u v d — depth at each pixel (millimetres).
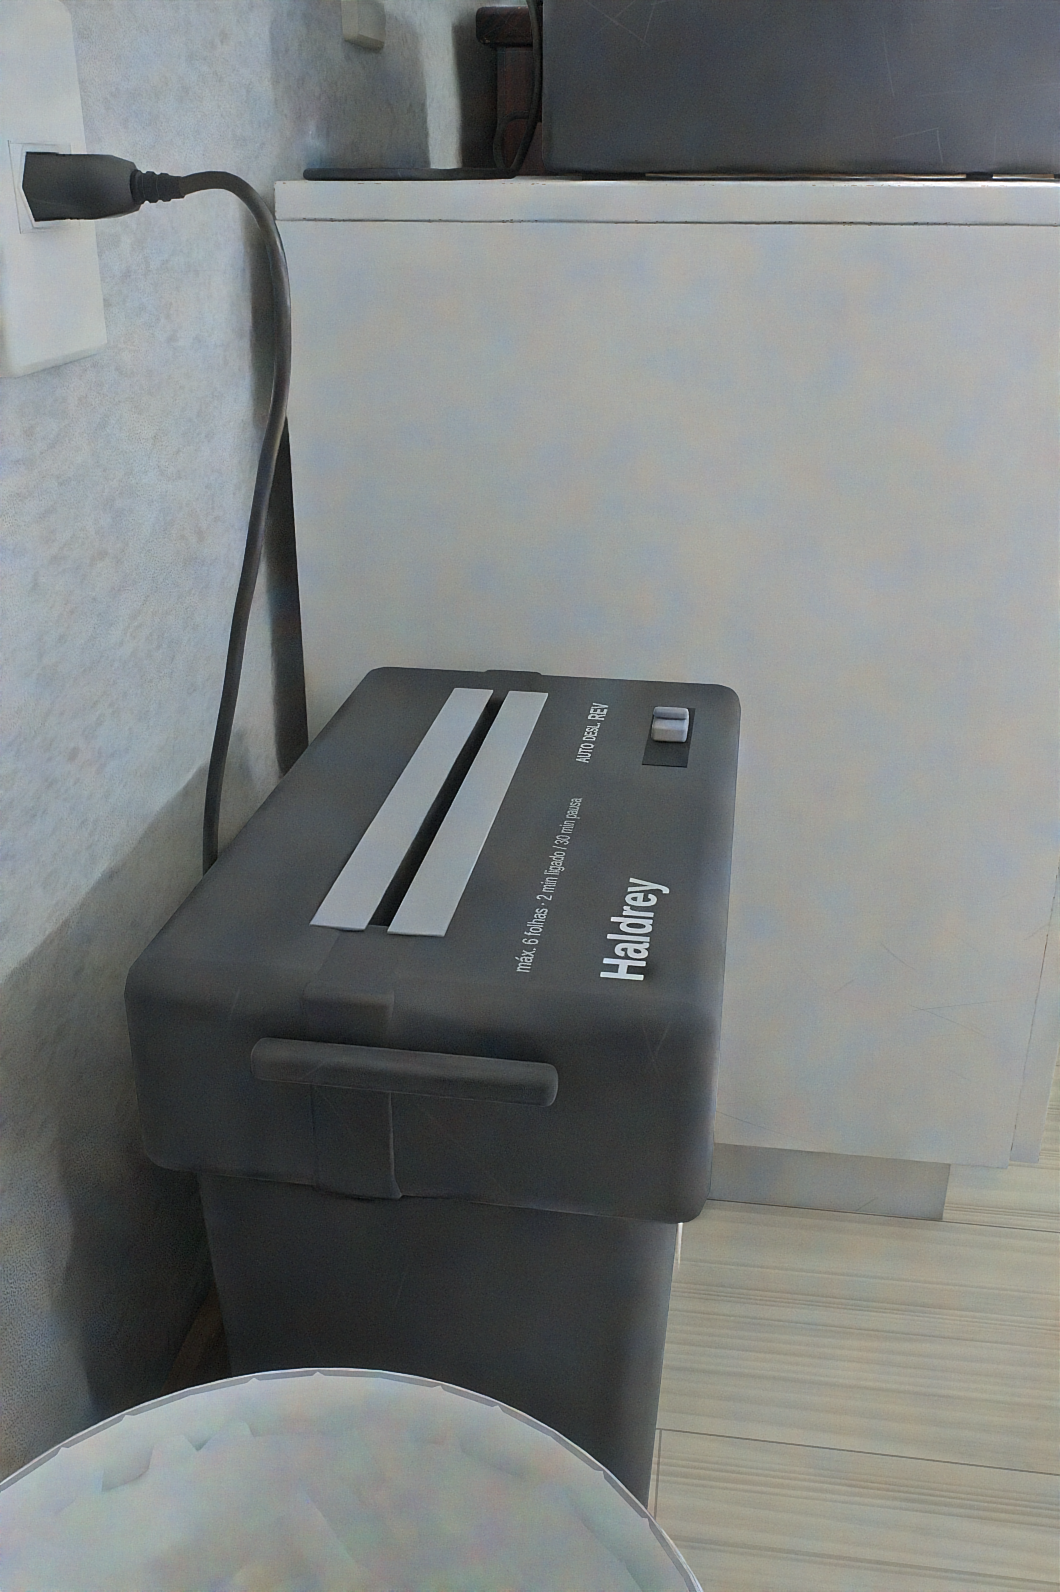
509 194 701
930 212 678
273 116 771
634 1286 503
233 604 753
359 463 765
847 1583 692
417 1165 480
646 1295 507
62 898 573
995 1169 977
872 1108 880
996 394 706
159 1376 711
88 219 498
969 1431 775
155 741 658
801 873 824
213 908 509
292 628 859
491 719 717
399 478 765
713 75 747
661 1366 539
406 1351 532
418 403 748
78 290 536
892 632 761
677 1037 446
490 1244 503
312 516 780
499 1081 448
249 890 521
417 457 759
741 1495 737
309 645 810
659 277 707
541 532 766
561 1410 533
